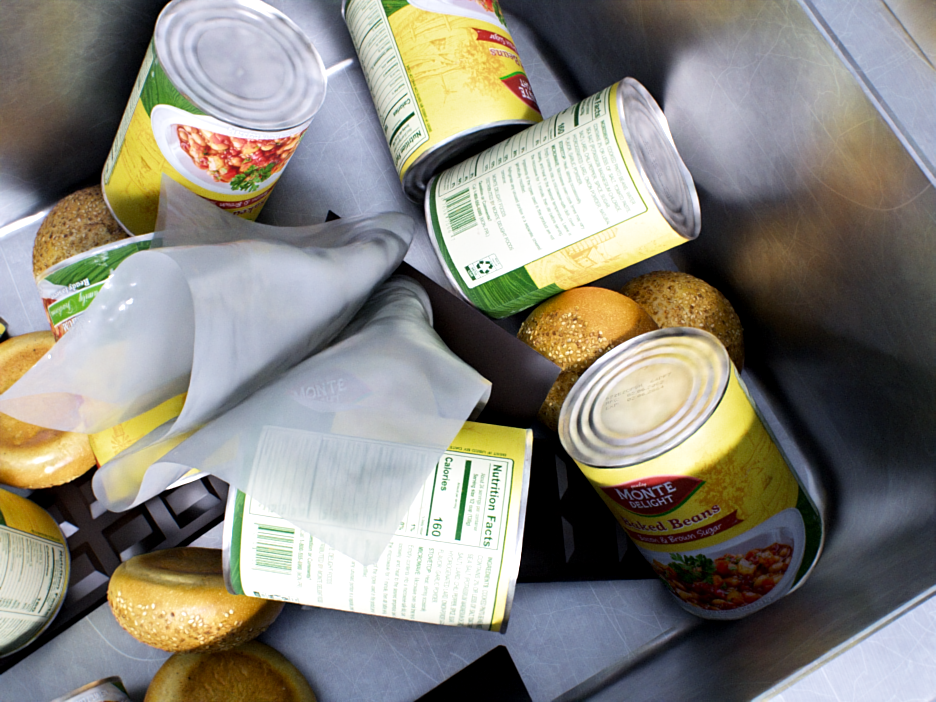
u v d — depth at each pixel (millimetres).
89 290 446
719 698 340
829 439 510
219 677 465
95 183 562
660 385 442
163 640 444
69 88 495
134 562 460
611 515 501
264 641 502
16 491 520
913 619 318
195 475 446
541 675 500
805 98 402
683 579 457
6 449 483
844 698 311
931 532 400
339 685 497
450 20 508
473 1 517
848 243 420
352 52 583
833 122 393
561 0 548
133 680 496
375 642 503
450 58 502
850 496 501
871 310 428
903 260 394
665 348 457
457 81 499
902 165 370
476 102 496
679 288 519
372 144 574
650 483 419
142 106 469
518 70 518
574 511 490
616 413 445
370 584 380
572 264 478
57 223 523
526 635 505
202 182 479
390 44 514
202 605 438
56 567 486
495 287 491
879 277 413
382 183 567
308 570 379
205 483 516
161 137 467
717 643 437
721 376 425
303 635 503
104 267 446
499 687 467
